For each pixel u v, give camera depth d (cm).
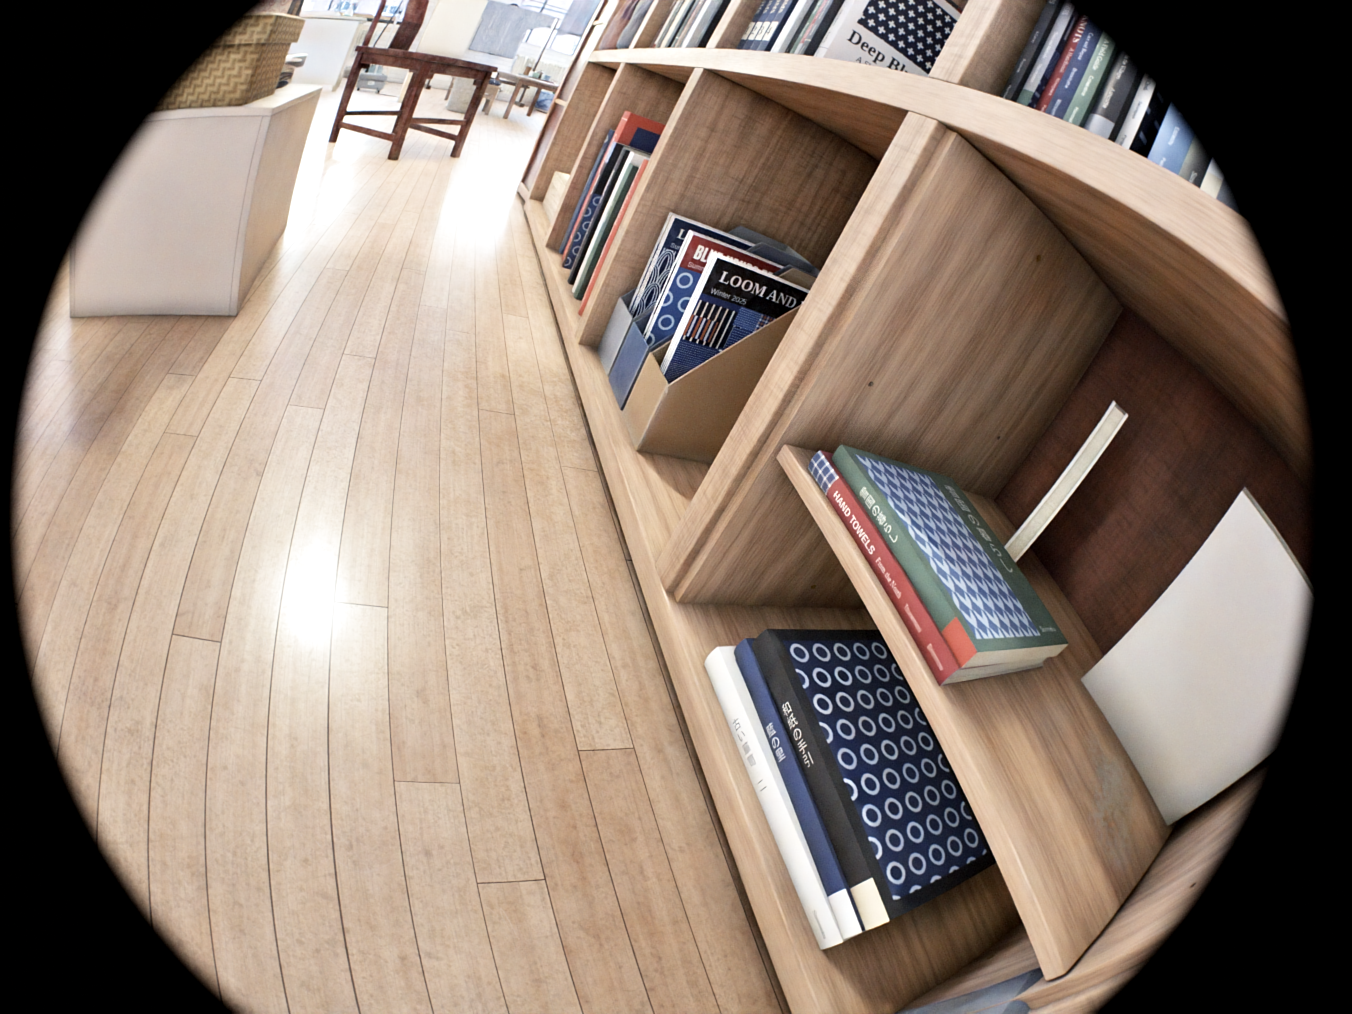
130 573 40.1
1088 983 17.5
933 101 34.3
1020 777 31.4
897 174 38.5
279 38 51.3
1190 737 32.0
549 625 61.7
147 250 58.8
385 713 46.1
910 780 46.3
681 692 59.2
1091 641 52.0
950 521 46.4
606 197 111.9
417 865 37.4
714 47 69.2
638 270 95.2
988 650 34.0
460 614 57.8
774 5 60.3
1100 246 35.5
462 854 39.8
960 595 37.7
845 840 40.3
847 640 57.6
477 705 51.1
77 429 45.4
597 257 113.1
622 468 78.9
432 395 82.9
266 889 29.2
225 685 39.5
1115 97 21.9
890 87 38.4
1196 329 30.6
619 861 44.9
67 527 37.5
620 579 71.3
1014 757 32.7
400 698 47.9
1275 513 33.2
